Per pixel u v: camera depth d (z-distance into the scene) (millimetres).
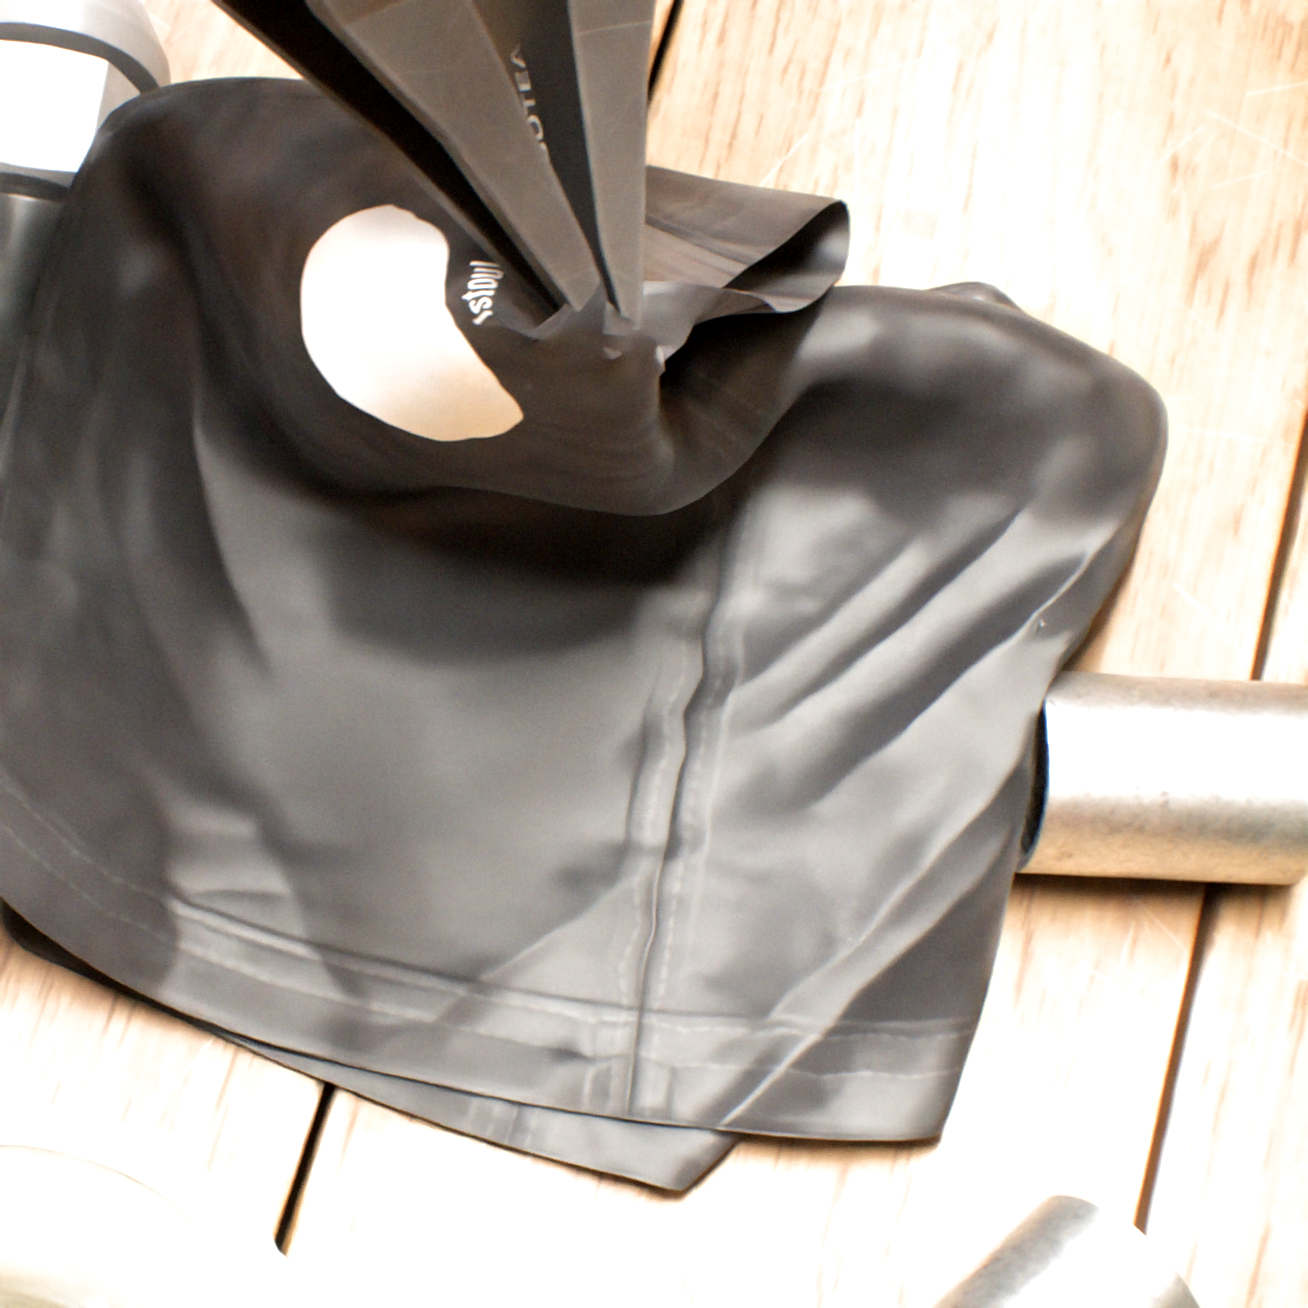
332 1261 446
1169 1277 513
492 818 561
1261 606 597
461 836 560
